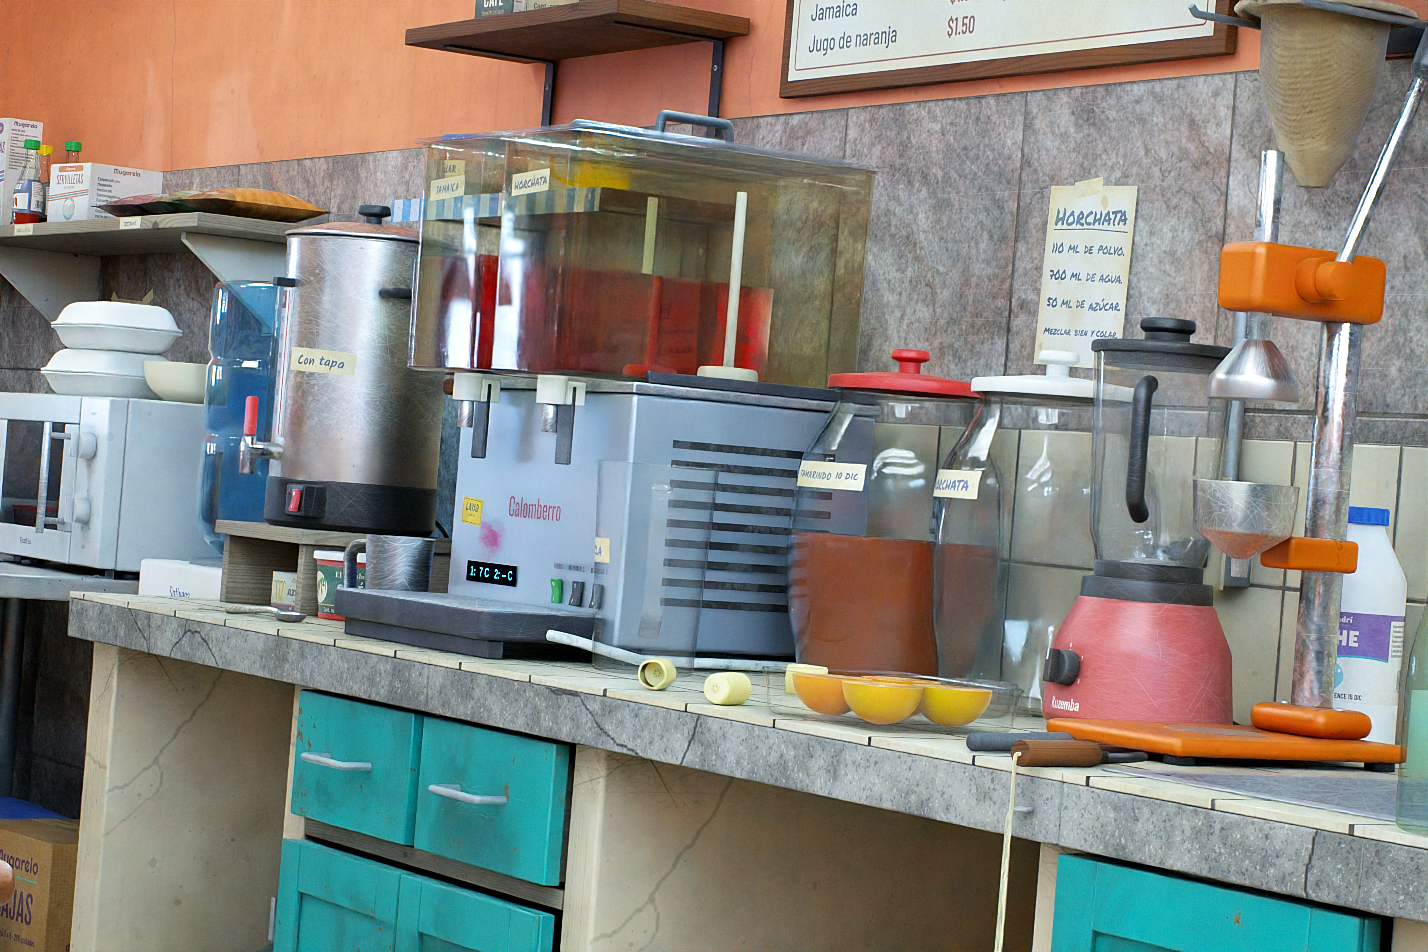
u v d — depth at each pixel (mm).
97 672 4450
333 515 4349
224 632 4038
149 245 5623
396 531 4377
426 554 4064
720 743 3102
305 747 3860
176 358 5758
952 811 2797
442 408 4463
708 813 3413
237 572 4494
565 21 4291
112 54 6097
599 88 4607
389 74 5149
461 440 4019
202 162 5723
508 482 3915
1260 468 3398
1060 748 2714
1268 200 2978
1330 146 3188
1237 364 2962
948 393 3615
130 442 4962
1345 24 3164
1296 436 3382
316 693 3848
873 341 4016
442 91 4998
